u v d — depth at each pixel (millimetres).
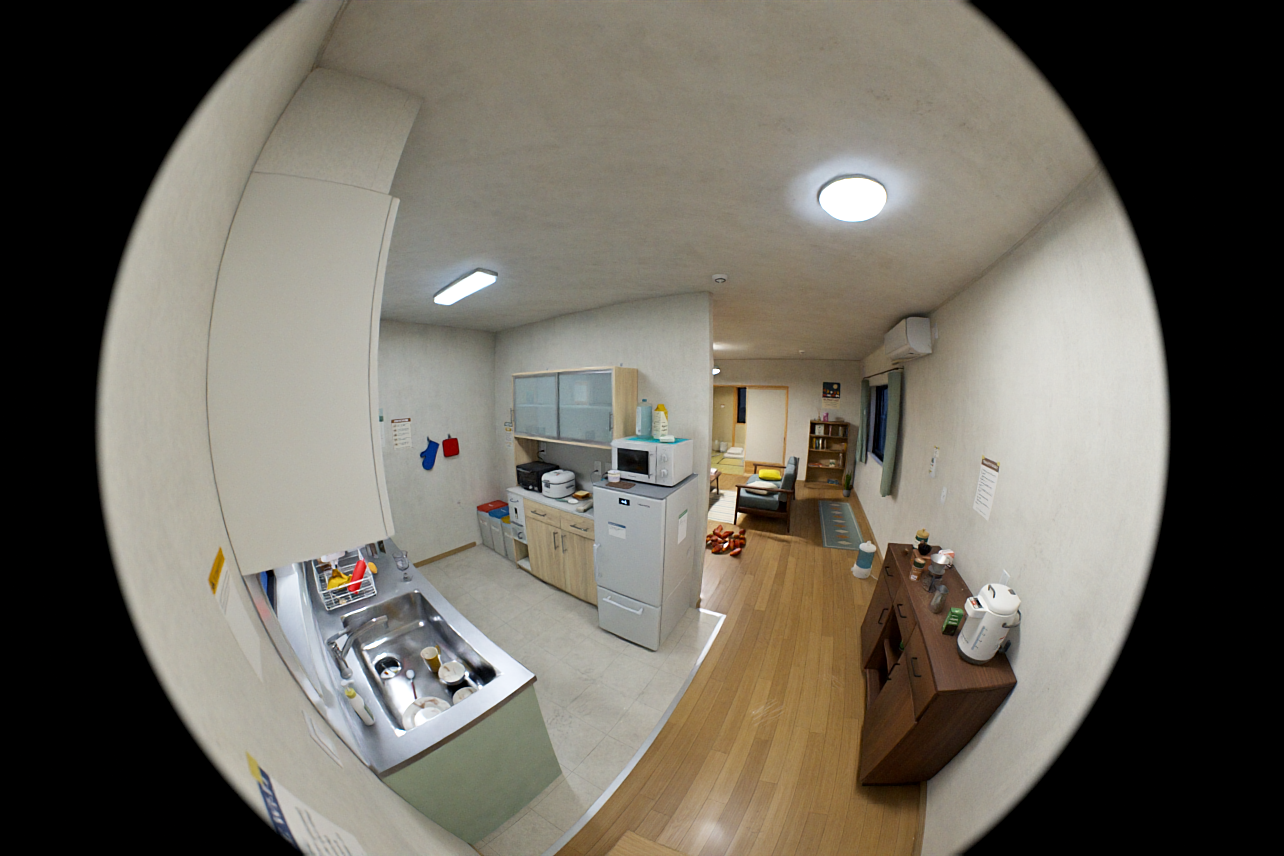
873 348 3614
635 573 1835
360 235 378
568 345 2787
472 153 629
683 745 1081
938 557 1015
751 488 3854
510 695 718
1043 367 484
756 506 3906
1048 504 421
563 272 1726
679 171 803
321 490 370
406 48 199
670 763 971
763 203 933
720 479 6272
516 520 2743
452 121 478
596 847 485
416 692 745
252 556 230
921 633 758
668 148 691
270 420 285
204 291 118
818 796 587
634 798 767
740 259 1483
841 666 1423
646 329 2351
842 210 788
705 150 686
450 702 753
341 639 701
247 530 231
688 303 2150
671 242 1345
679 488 1896
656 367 2337
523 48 307
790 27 215
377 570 1239
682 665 1702
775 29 233
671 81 434
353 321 407
